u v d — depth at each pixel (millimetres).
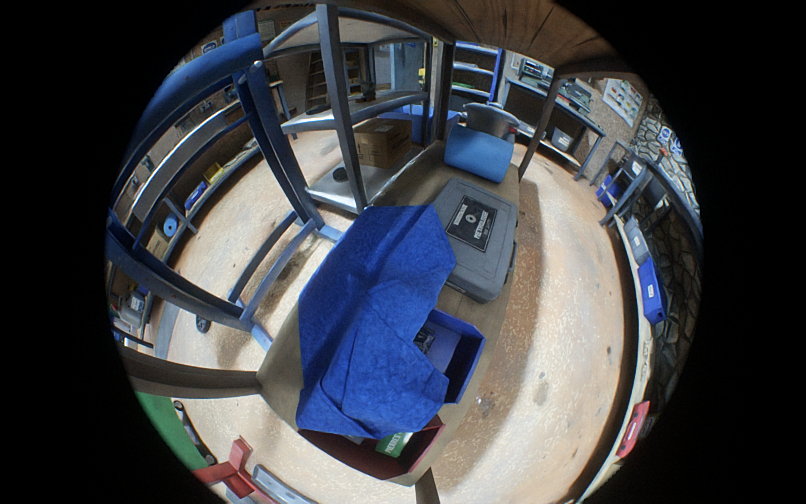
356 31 213
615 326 453
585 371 389
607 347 409
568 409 316
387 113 1058
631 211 664
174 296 155
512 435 326
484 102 1477
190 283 254
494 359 497
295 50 205
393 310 281
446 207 455
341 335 328
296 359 331
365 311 262
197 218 985
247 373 286
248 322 446
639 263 418
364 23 156
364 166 842
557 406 344
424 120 791
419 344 345
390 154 757
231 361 433
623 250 744
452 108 1539
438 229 411
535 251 717
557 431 270
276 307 586
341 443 194
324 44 137
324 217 818
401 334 268
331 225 790
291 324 374
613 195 896
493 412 395
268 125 274
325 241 744
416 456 192
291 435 323
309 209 601
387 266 363
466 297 414
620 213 691
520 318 565
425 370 258
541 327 537
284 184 528
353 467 135
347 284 425
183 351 350
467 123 844
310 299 406
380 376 220
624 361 308
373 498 187
